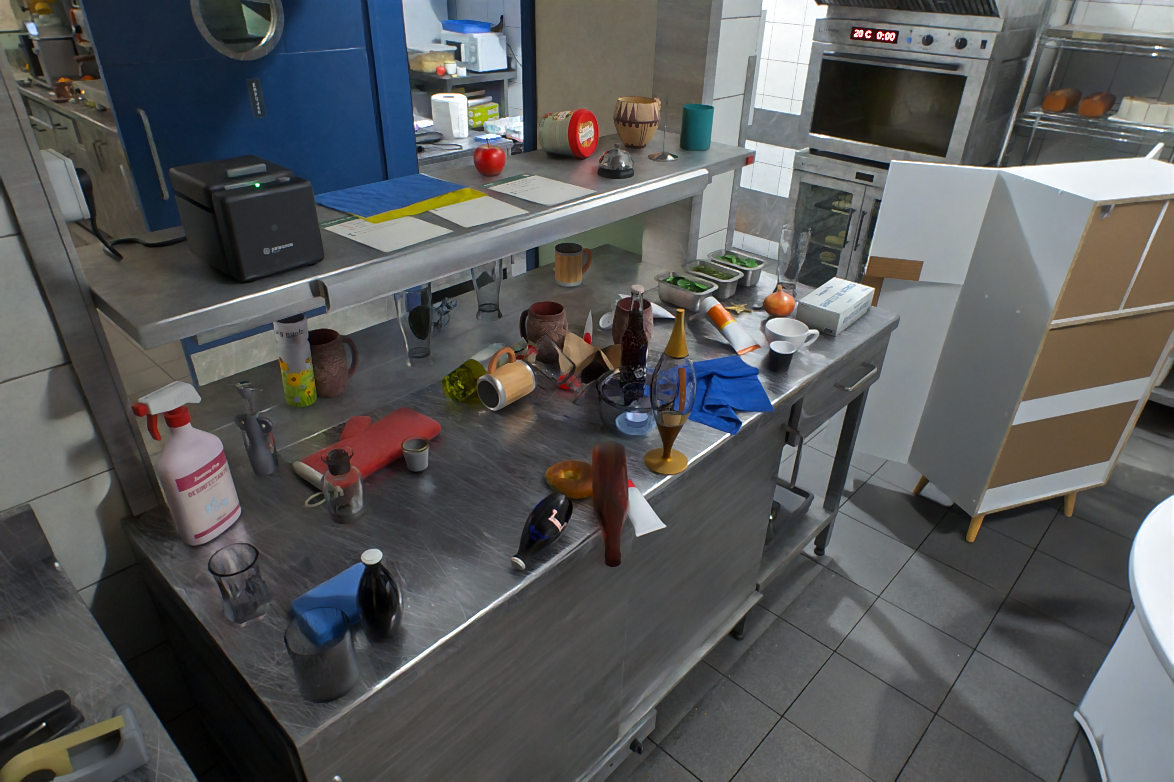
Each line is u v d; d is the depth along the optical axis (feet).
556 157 5.938
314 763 3.177
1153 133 10.956
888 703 6.653
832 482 7.744
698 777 6.013
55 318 3.497
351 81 10.113
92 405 3.752
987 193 7.212
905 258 7.707
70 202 3.442
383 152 11.034
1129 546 8.525
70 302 3.508
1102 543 8.557
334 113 10.117
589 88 7.805
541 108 8.385
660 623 5.591
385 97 10.683
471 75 18.445
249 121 9.382
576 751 5.158
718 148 6.354
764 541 6.647
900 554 8.312
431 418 5.063
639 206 5.282
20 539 3.721
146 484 4.114
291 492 4.350
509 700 4.206
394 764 3.614
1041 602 7.746
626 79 7.438
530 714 4.455
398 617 3.402
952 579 7.999
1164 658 4.073
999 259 7.264
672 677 6.137
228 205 3.391
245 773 4.443
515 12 18.637
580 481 4.356
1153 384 7.947
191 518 3.841
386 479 4.478
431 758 3.836
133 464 4.019
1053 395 7.545
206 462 3.814
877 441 8.956
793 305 6.487
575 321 6.430
